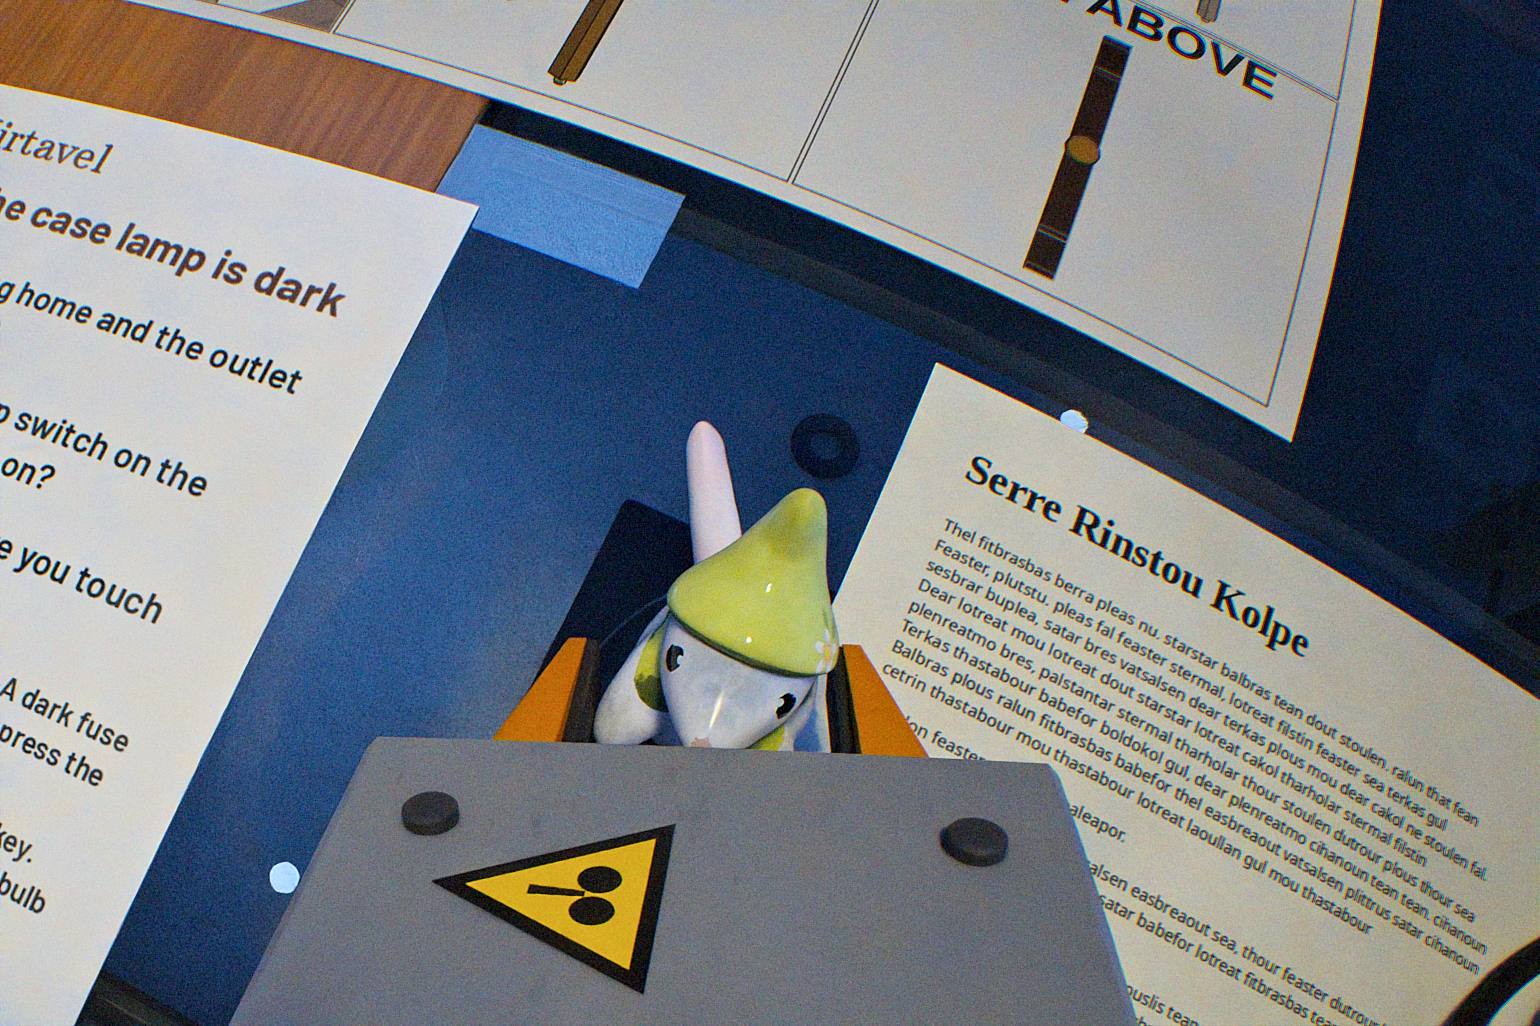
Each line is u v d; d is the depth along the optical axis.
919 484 0.205
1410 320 1.041
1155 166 0.202
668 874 0.112
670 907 0.108
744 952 0.101
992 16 0.212
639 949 0.104
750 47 0.221
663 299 0.558
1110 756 0.193
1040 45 0.210
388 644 0.560
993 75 0.211
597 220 0.569
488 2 0.232
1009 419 0.203
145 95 0.245
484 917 0.111
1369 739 0.183
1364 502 1.035
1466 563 1.005
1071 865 0.103
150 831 0.221
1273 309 0.195
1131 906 0.189
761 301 0.549
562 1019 0.099
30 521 0.234
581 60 0.227
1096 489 0.198
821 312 0.543
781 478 0.537
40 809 0.226
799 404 0.540
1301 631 0.188
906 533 0.204
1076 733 0.194
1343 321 1.057
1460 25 1.055
